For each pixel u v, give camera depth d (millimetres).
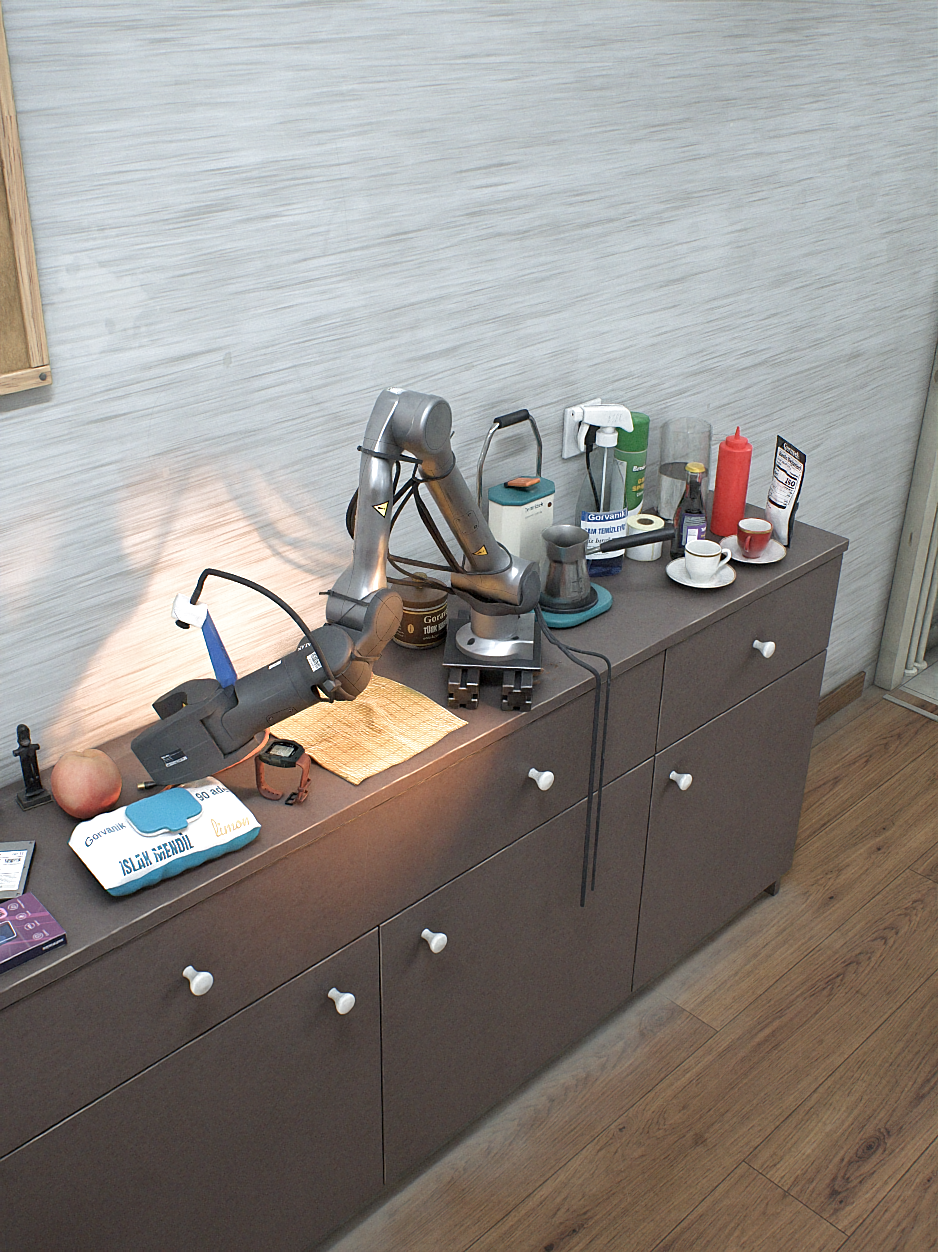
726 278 2350
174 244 1546
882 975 2510
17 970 1360
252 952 1590
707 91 2132
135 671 1726
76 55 1386
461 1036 1995
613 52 1949
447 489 1622
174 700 1575
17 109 1363
